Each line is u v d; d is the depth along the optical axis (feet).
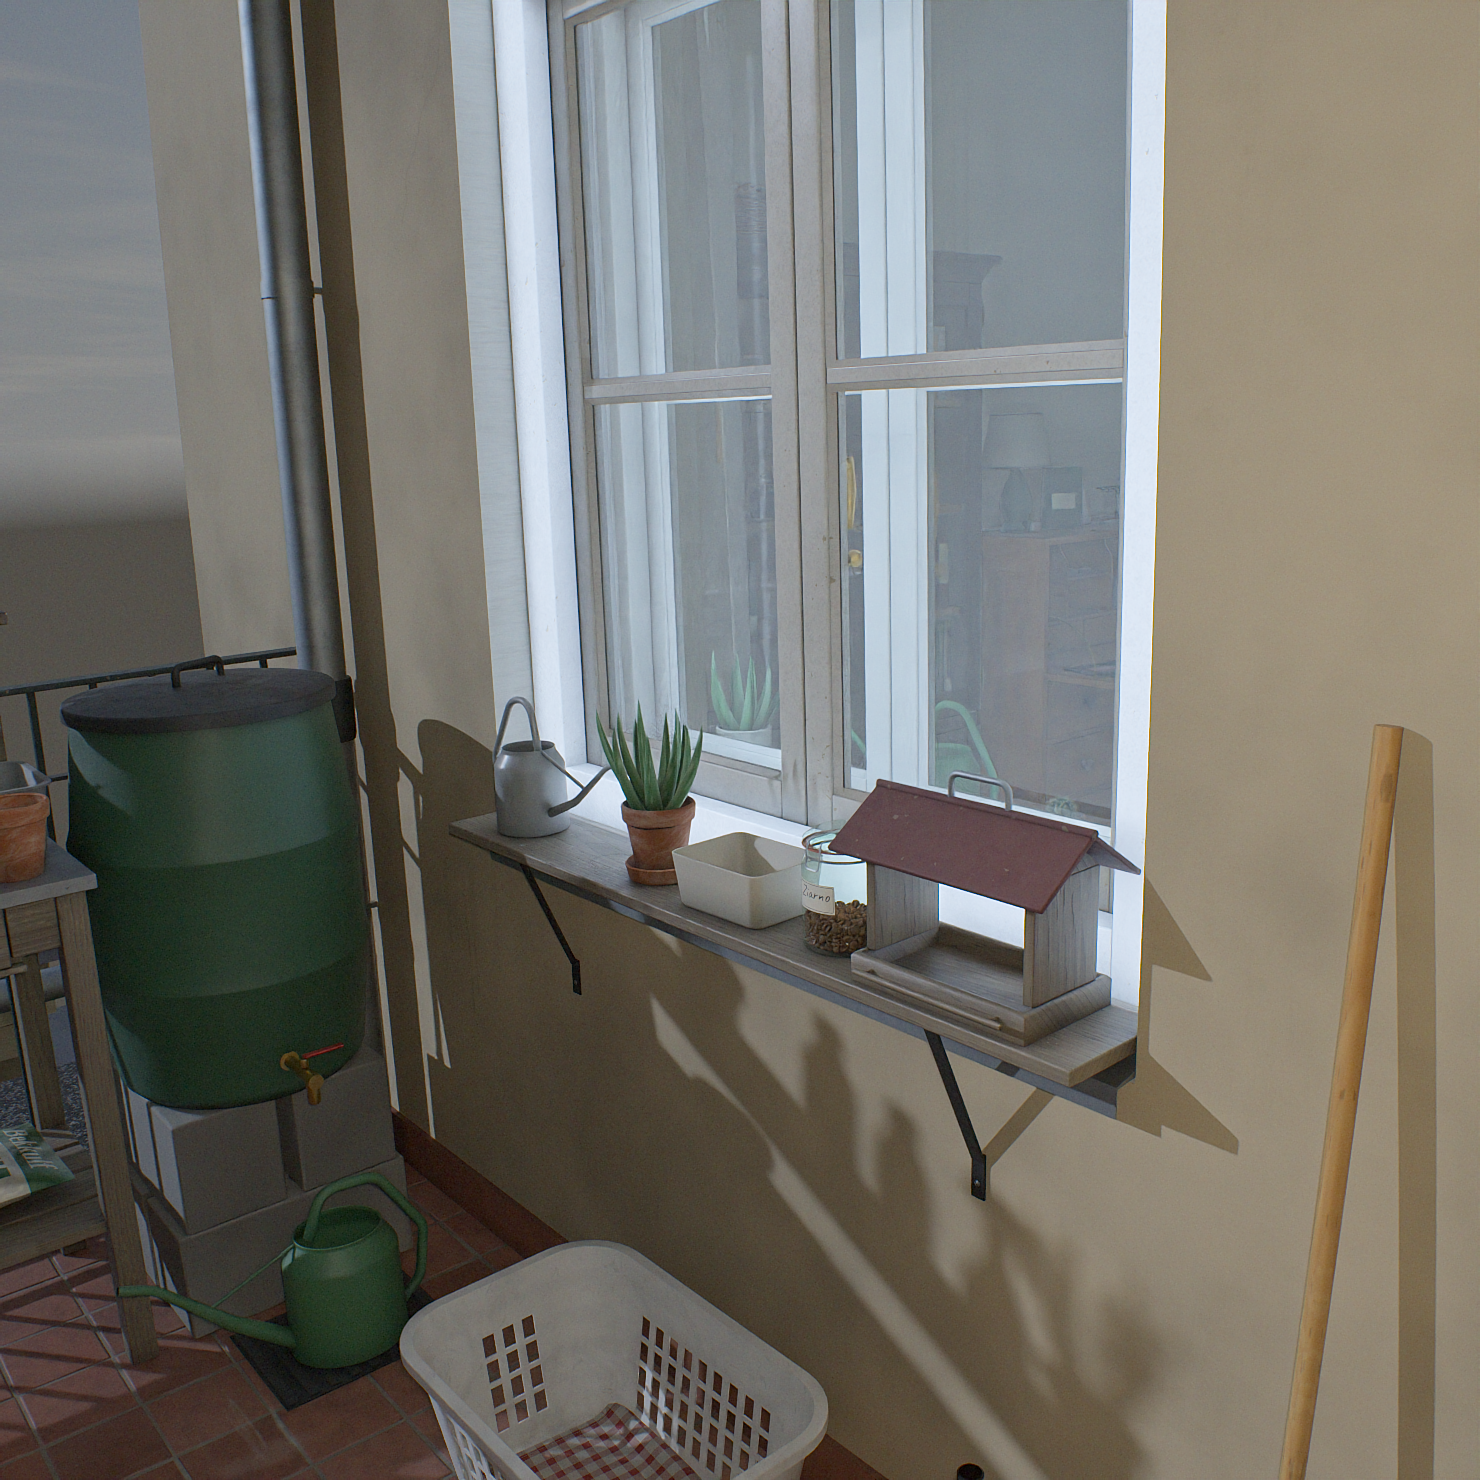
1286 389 3.829
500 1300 6.680
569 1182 7.819
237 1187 7.655
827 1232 6.074
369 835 9.119
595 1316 6.938
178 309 10.245
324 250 8.221
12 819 6.629
